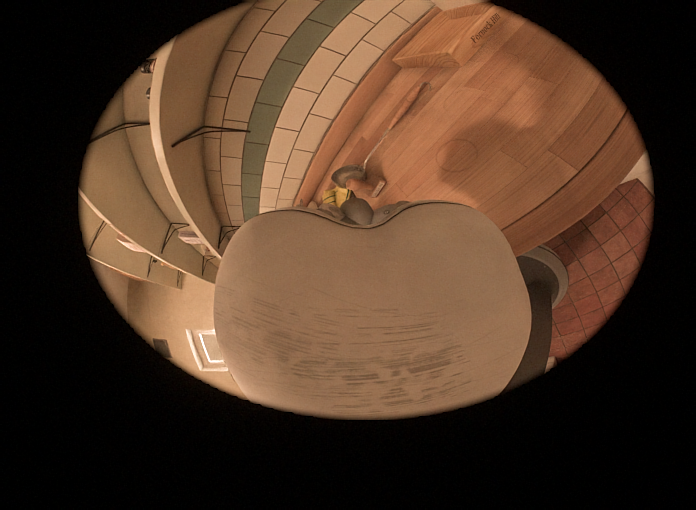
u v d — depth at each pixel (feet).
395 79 0.989
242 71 0.583
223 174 1.344
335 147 1.589
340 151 1.630
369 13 0.343
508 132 0.432
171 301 1.796
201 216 1.216
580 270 0.968
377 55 0.784
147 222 0.872
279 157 1.483
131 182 0.578
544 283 1.099
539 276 1.203
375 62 0.861
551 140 0.299
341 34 0.530
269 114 1.036
